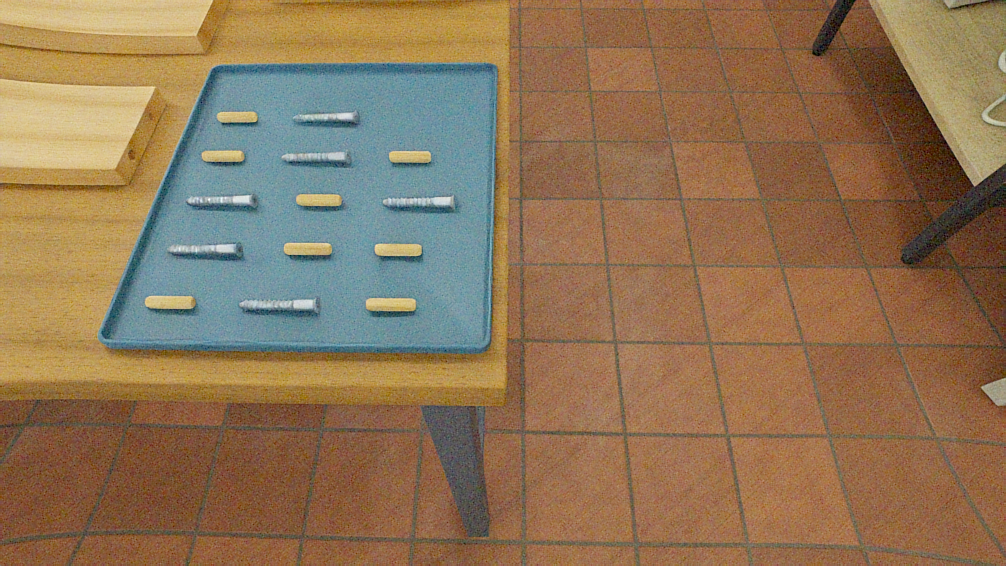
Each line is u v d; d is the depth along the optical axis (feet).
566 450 3.797
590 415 3.919
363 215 1.310
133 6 1.674
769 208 4.836
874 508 3.569
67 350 1.152
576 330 4.262
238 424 3.928
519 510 3.605
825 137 5.265
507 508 3.612
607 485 3.675
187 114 1.513
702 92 5.611
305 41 1.667
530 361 4.136
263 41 1.671
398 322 1.163
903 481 3.653
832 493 3.618
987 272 4.466
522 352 4.179
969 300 4.338
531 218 4.826
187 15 1.650
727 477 3.686
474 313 1.171
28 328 1.181
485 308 1.172
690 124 5.376
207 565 3.461
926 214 4.776
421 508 3.621
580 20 6.245
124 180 1.370
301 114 1.453
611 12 6.314
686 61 5.857
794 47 5.958
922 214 4.776
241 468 3.769
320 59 1.622
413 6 1.747
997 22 4.657
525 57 5.930
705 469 3.716
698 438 3.824
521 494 3.657
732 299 4.379
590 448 3.801
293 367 1.125
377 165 1.391
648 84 5.680
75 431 3.918
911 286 4.411
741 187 4.962
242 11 1.754
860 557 3.427
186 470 3.766
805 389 3.988
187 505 3.648
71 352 1.150
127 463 3.795
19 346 1.160
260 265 1.242
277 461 3.791
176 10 1.663
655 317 4.309
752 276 4.484
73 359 1.142
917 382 3.999
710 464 3.732
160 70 1.613
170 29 1.616
